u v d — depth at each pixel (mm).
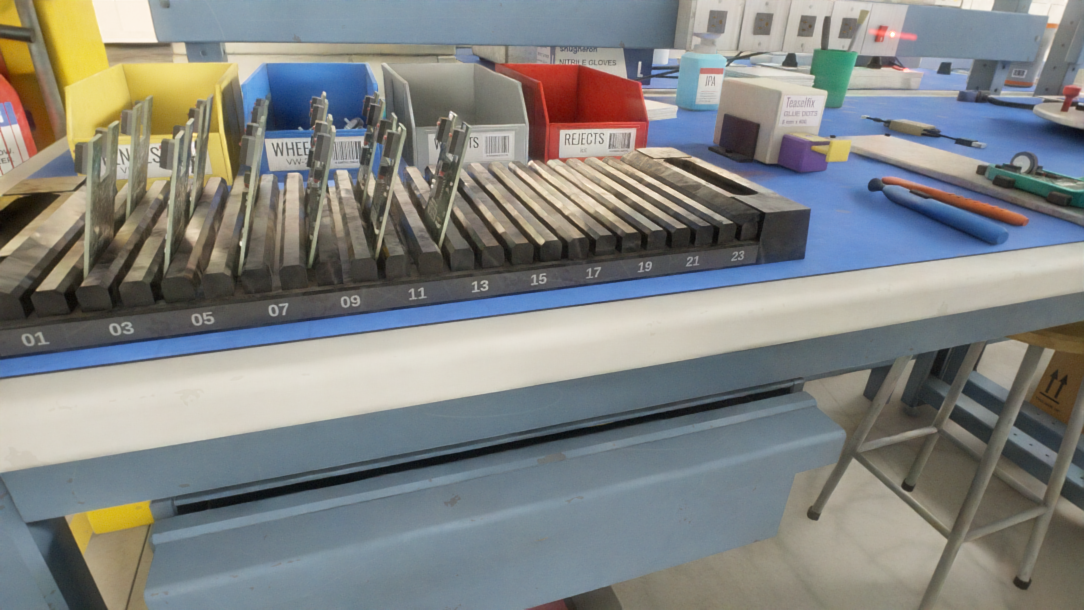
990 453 974
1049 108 921
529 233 340
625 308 323
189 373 252
